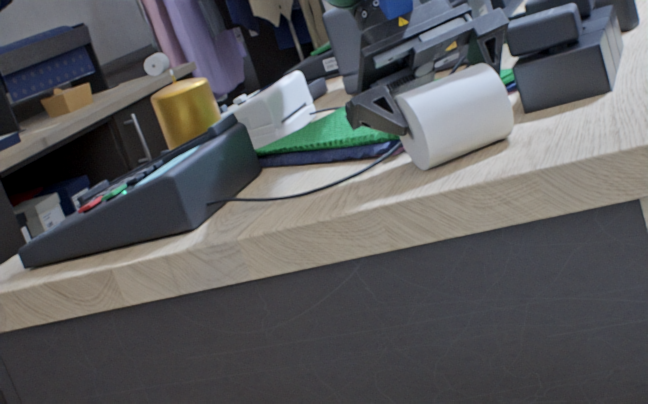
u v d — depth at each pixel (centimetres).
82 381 99.9
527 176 78.6
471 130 86.6
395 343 88.1
